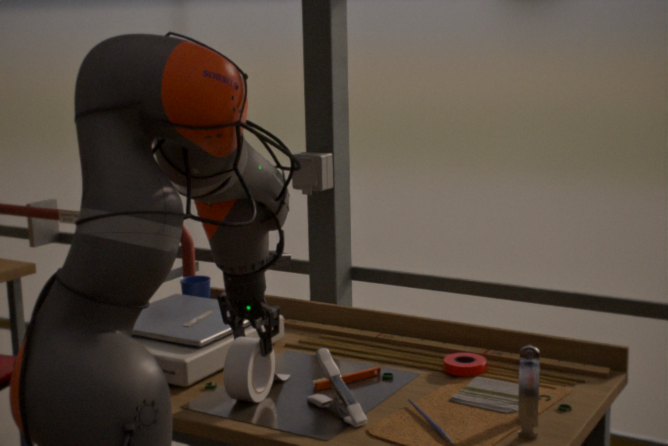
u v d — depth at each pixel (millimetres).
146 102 1204
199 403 1724
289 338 2093
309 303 2198
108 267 1187
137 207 1191
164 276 1241
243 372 1671
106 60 1222
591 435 1846
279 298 2240
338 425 1611
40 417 1163
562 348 1898
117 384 1150
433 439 1543
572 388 1764
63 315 1208
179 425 1669
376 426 1600
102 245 1184
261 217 1581
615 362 1848
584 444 1859
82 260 1194
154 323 1949
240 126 1277
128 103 1204
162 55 1204
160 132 1238
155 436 1175
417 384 1799
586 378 1814
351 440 1554
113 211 1186
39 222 2775
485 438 1544
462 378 1816
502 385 1762
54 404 1150
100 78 1220
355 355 1958
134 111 1215
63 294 1208
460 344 2014
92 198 1202
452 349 1965
